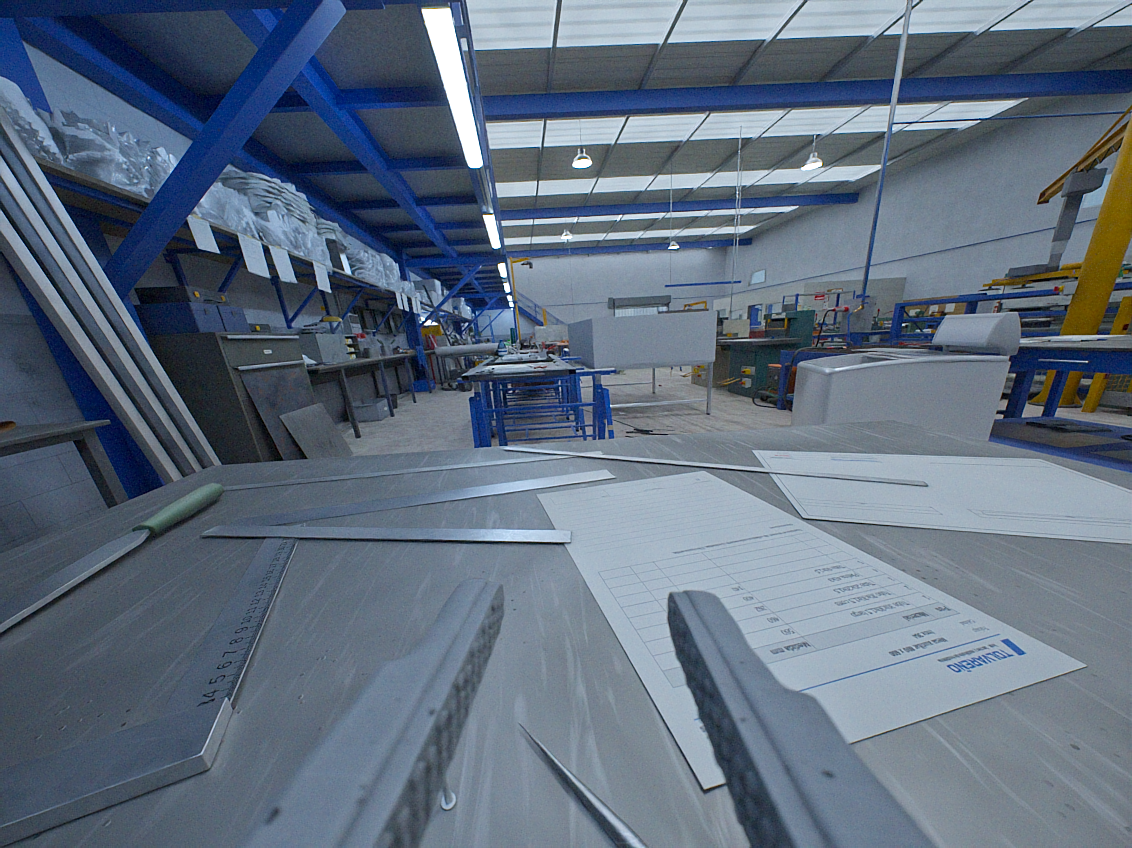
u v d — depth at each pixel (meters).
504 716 0.179
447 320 12.263
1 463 1.620
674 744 0.163
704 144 8.908
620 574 0.278
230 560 0.330
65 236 1.318
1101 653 0.194
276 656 0.223
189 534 0.383
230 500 0.466
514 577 0.283
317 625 0.246
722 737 0.059
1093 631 0.207
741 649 0.070
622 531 0.338
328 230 3.602
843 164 10.542
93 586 0.303
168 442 1.445
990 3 5.281
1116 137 3.205
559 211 12.392
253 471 0.575
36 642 0.246
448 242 7.057
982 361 1.822
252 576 0.299
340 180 4.244
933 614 0.224
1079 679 0.181
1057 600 0.230
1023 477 0.398
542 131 7.723
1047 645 0.199
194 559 0.335
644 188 11.228
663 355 3.632
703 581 0.265
